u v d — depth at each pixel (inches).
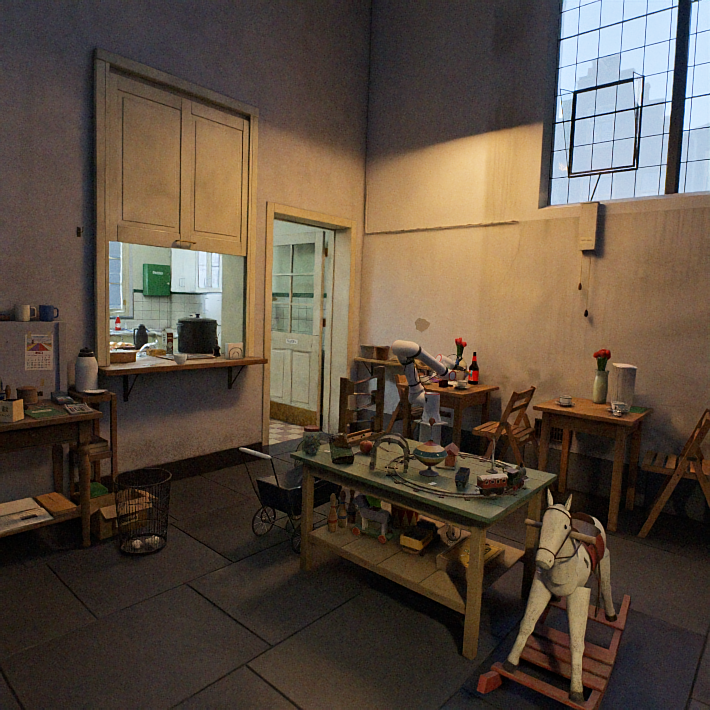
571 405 136.48
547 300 157.39
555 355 156.62
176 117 139.26
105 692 68.26
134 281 289.42
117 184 129.07
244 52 154.90
